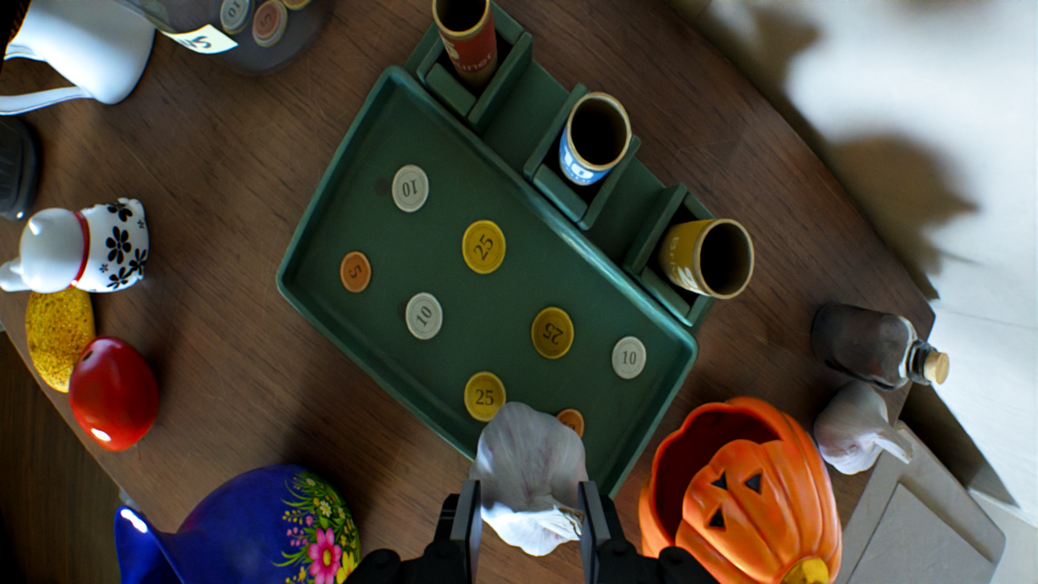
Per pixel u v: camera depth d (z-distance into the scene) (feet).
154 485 0.562
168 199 0.545
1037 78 0.388
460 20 0.540
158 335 0.556
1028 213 0.568
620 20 0.744
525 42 0.603
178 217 0.556
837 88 0.727
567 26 0.721
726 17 0.772
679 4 0.827
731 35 0.810
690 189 0.806
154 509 0.562
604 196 0.655
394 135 0.653
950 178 0.677
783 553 0.516
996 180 0.583
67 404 0.473
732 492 0.584
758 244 0.854
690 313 0.709
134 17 0.433
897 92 0.622
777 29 0.709
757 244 0.853
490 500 0.507
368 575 0.305
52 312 0.387
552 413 0.764
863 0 0.527
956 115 0.557
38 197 0.413
